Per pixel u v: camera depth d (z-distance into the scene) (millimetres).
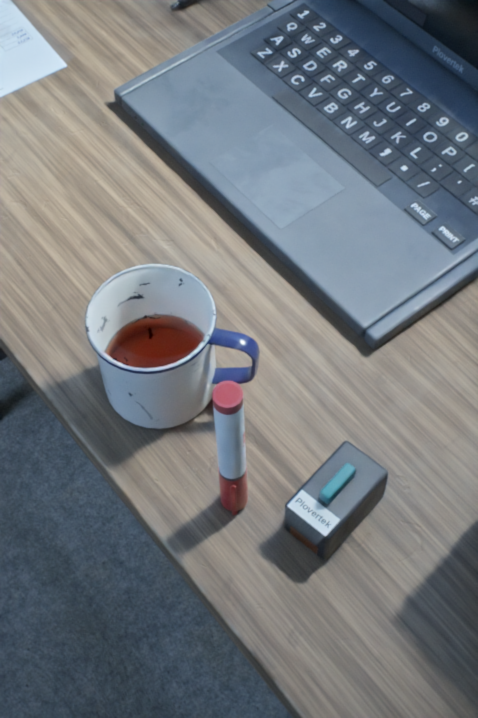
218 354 751
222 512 682
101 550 1473
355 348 750
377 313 747
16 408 1607
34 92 909
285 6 938
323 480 653
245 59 899
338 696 614
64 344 760
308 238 787
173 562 678
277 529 674
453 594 646
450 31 861
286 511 649
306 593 650
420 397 725
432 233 784
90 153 866
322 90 875
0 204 838
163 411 697
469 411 718
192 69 895
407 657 626
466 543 665
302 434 712
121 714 1347
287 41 909
